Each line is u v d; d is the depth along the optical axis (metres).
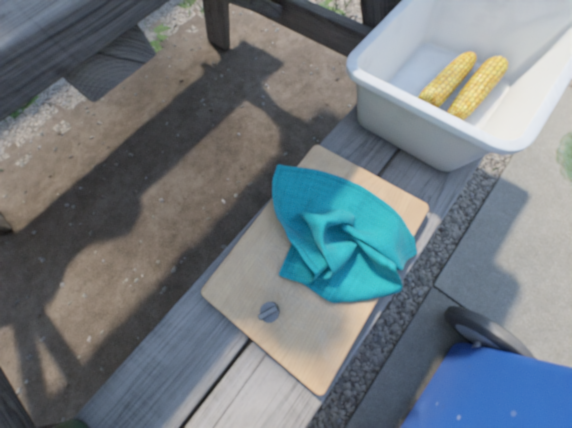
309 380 0.337
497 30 0.482
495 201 0.863
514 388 0.455
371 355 0.731
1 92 0.183
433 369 0.701
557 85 0.340
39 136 1.134
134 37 0.238
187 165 1.021
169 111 1.134
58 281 0.880
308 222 0.377
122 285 0.857
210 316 0.396
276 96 1.120
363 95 0.418
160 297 0.836
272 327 0.364
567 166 0.889
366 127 0.494
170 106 1.145
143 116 1.132
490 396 0.485
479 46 0.516
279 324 0.364
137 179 1.010
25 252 0.930
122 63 0.243
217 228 0.909
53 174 1.052
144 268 0.875
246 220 0.915
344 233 0.398
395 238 0.372
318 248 0.383
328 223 0.361
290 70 1.168
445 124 0.334
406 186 0.452
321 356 0.346
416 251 0.399
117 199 0.982
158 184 0.996
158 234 0.919
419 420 0.602
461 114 0.458
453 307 0.660
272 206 0.433
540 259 0.785
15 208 1.004
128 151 1.065
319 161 0.459
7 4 0.187
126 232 0.932
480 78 0.470
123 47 0.236
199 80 1.191
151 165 1.030
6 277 0.900
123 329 0.806
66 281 0.879
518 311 0.738
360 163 0.476
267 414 0.345
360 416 0.675
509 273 0.777
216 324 0.391
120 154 1.062
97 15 0.199
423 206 0.413
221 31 1.140
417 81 0.533
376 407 0.680
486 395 0.494
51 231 0.956
